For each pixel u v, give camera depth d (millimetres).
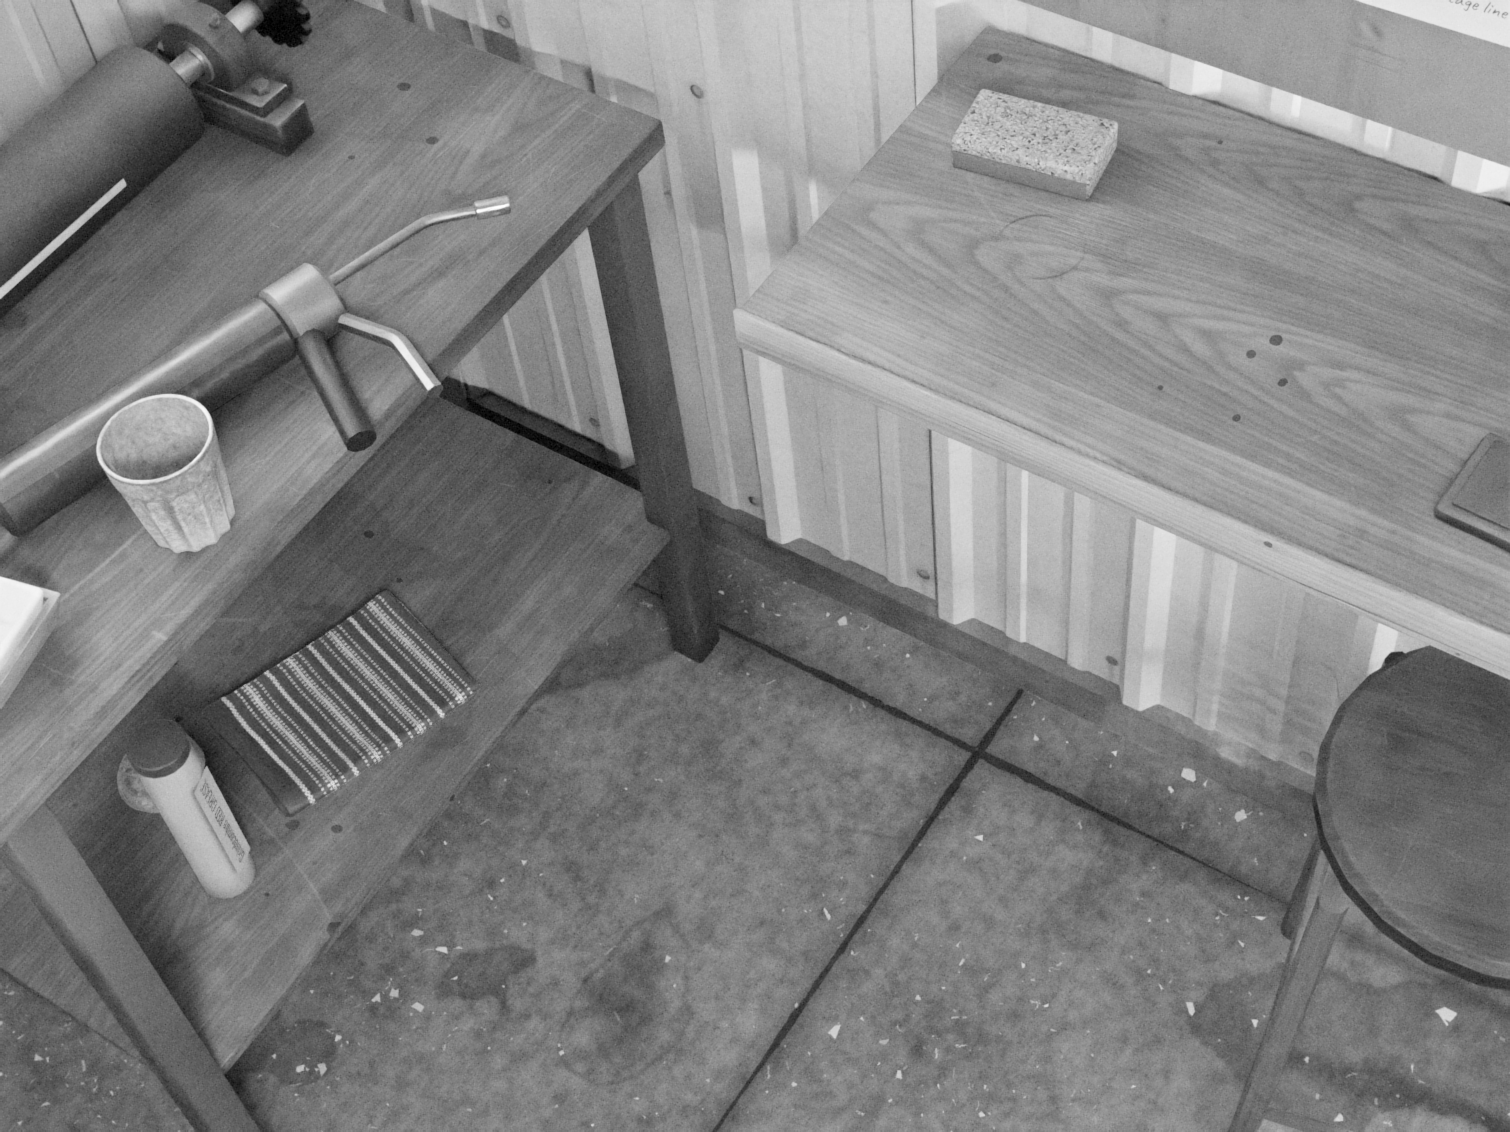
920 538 2468
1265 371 1566
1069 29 1793
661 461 2301
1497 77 1543
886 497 2440
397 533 2430
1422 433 1521
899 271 1654
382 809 2220
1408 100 1601
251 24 1993
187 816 2052
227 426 1807
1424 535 1469
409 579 2391
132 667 1670
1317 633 2183
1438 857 1689
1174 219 1662
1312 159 1687
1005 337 1605
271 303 1806
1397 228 1637
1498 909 1659
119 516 1760
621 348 2184
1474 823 1704
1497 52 1528
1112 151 1699
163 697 2325
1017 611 2456
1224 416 1544
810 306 1640
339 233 1931
